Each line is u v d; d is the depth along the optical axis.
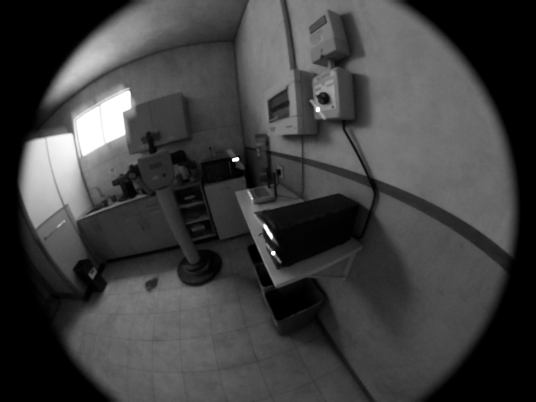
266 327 0.948
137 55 0.763
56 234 0.583
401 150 0.255
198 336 0.853
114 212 1.268
